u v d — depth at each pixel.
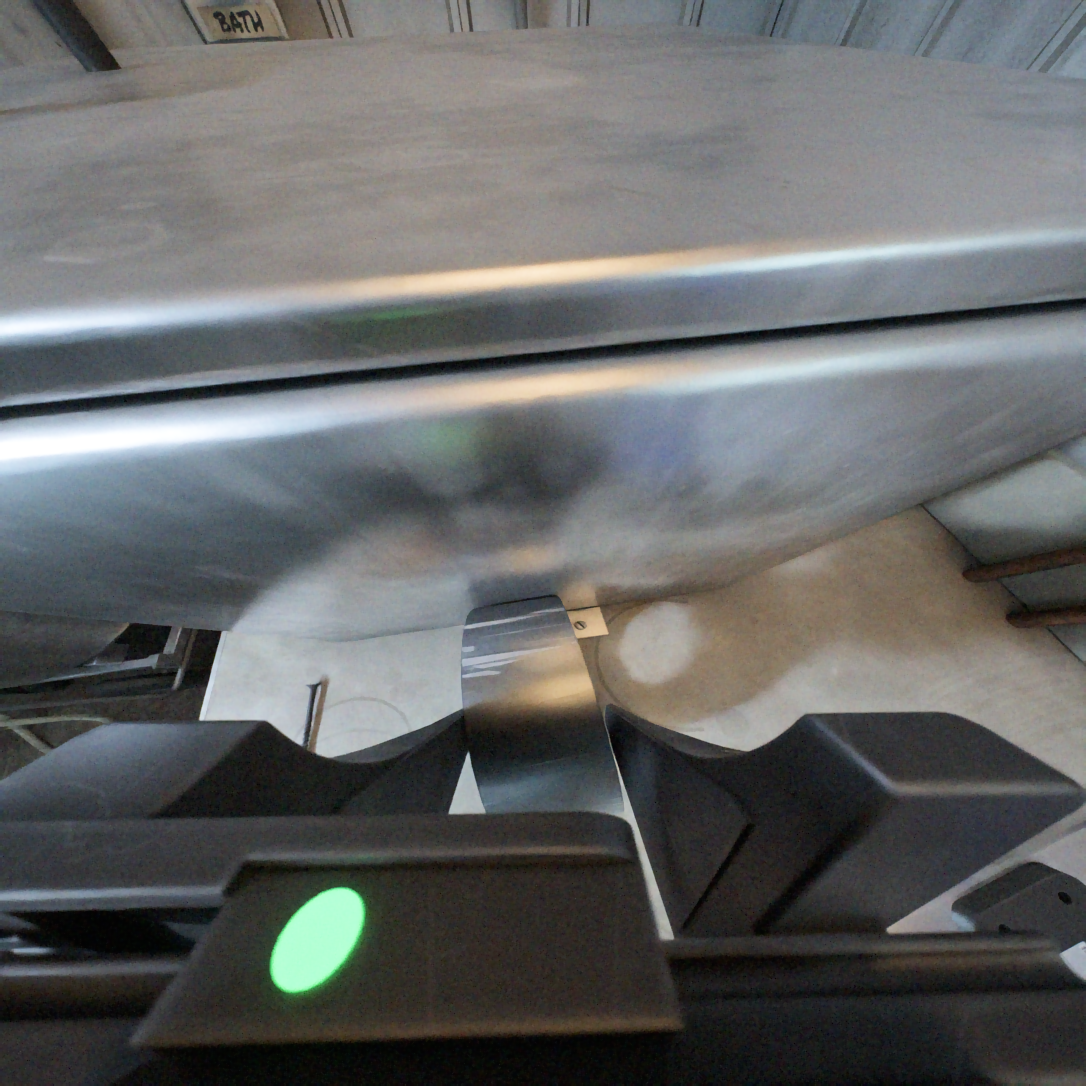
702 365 0.051
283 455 0.052
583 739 0.112
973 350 0.054
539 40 0.168
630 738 0.102
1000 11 0.219
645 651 0.247
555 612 0.151
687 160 0.054
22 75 0.136
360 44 0.178
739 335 0.052
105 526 0.063
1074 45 0.197
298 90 0.100
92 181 0.055
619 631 0.255
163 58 0.161
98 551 0.071
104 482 0.052
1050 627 0.246
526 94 0.088
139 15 0.299
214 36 0.294
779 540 0.146
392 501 0.069
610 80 0.097
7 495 0.051
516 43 0.162
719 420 0.059
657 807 0.082
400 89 0.097
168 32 0.308
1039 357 0.056
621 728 0.111
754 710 0.226
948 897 0.170
